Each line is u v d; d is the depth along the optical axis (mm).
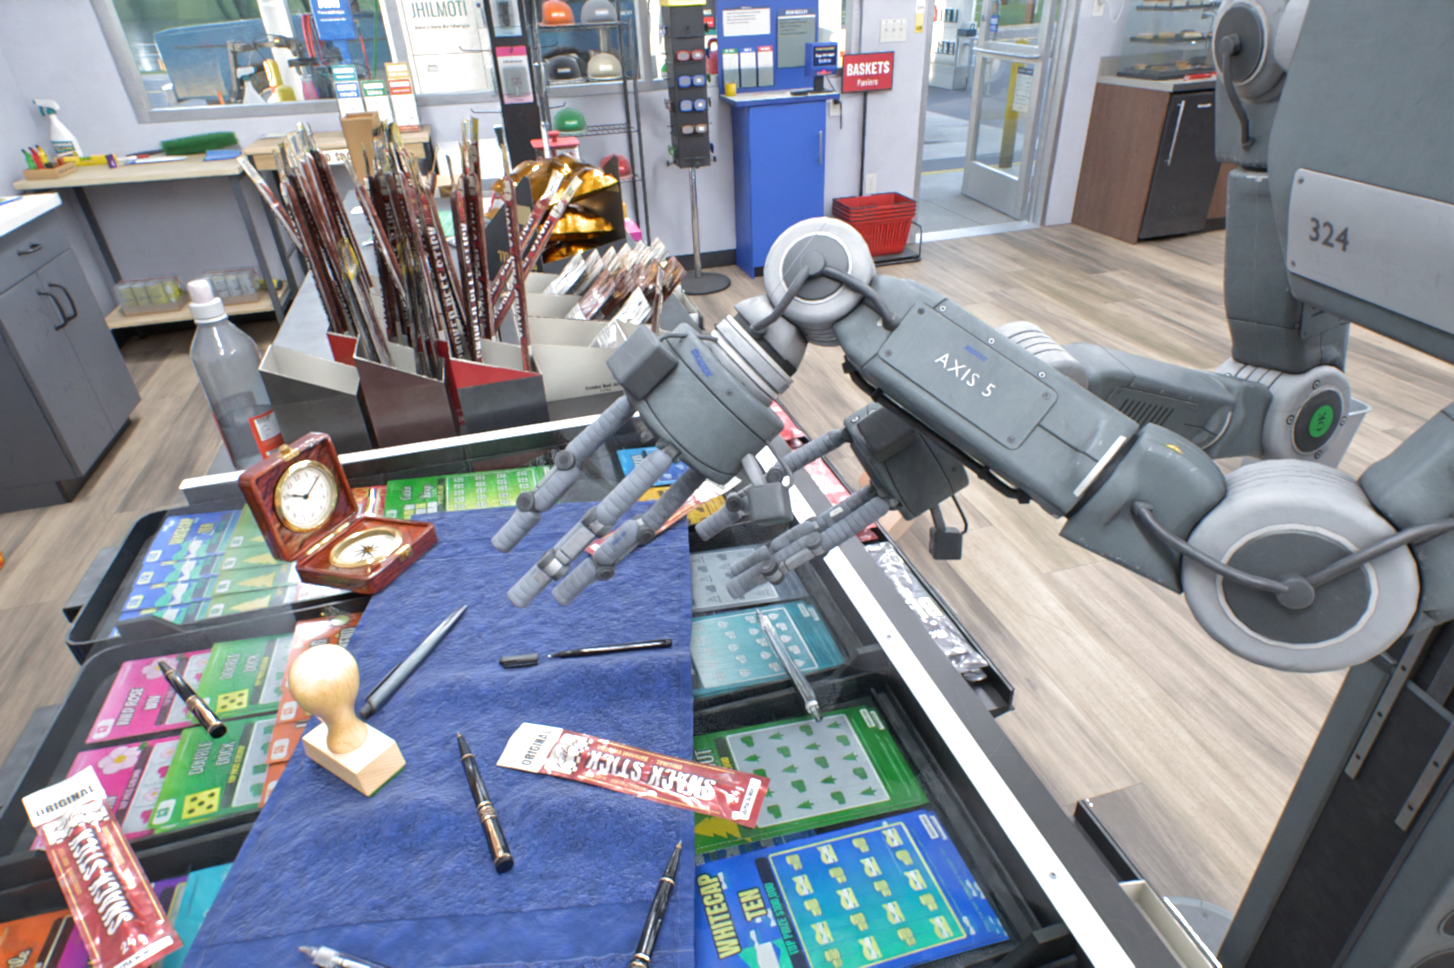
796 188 4642
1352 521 398
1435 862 773
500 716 656
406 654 722
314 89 4372
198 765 682
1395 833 810
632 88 4488
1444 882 768
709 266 5063
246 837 616
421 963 493
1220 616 436
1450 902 784
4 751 1965
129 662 789
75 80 3810
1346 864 873
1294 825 938
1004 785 587
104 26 3766
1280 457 762
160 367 3985
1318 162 575
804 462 680
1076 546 2491
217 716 663
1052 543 2508
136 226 4143
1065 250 5096
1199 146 4892
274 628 830
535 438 1100
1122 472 454
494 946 499
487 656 716
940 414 493
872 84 4778
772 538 952
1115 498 456
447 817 571
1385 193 529
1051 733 1887
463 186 1074
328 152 3833
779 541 721
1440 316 518
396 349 1120
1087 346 687
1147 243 5150
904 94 4897
